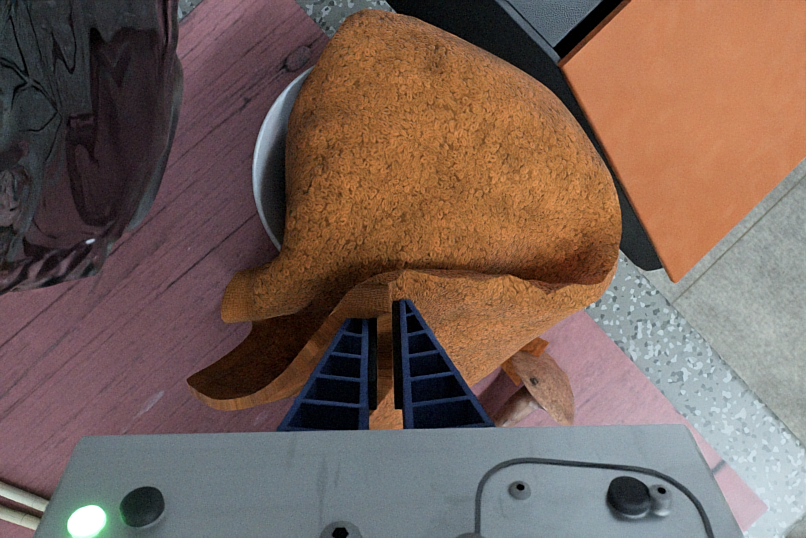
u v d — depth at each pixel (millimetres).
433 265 215
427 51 216
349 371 169
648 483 105
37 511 307
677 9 336
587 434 113
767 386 1205
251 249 312
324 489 104
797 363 1206
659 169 374
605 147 352
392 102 210
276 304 207
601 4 629
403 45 216
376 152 205
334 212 200
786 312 1211
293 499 103
